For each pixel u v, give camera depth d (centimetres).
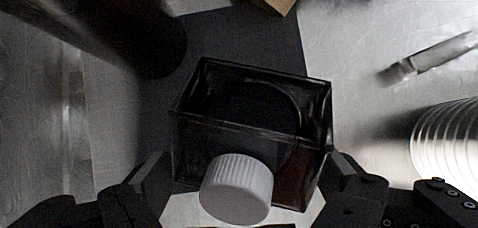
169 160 14.4
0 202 22.8
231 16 29.9
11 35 24.9
